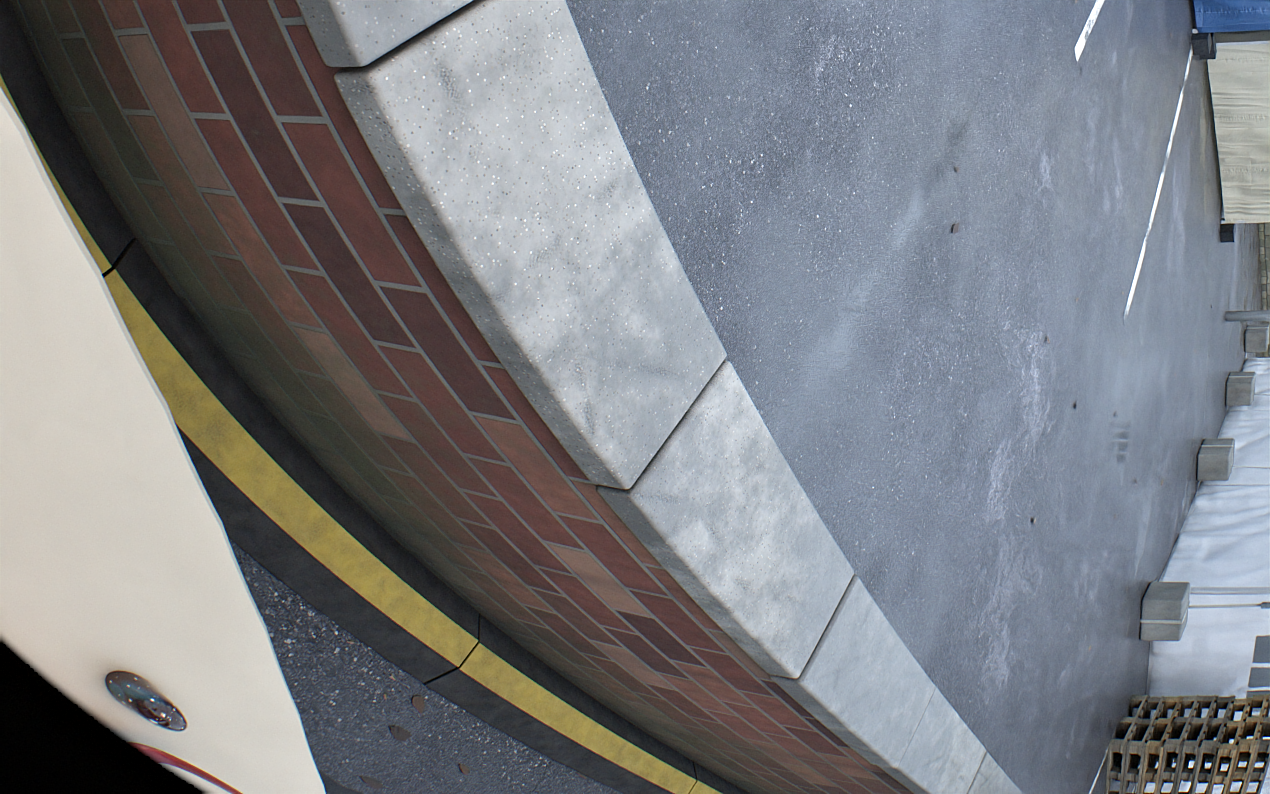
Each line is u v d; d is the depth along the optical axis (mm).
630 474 1009
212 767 143
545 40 995
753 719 1488
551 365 934
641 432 1044
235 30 842
